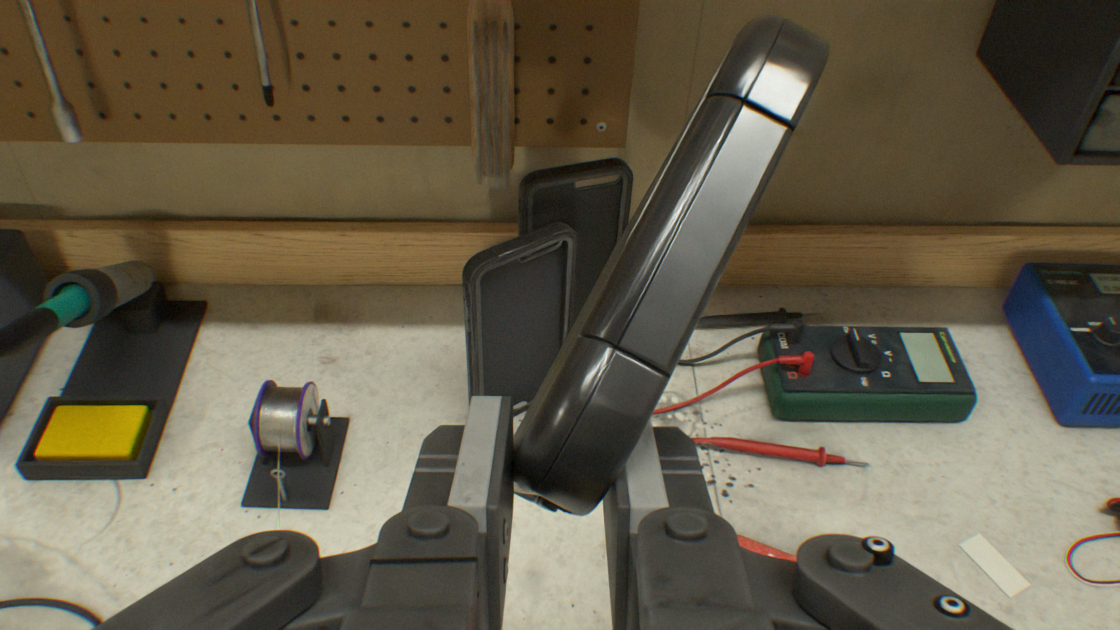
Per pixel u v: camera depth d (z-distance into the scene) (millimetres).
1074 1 555
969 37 678
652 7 653
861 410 688
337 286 792
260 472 644
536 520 629
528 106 666
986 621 96
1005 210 794
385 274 786
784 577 111
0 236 683
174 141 676
